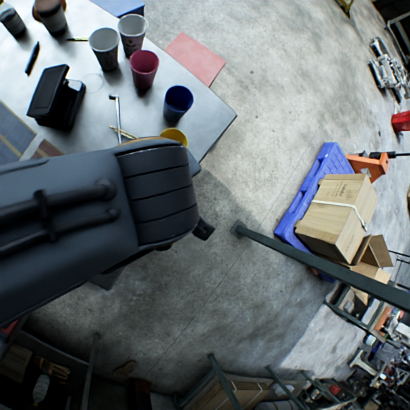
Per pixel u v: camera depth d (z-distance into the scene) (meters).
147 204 0.125
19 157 0.381
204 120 0.550
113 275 0.514
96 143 0.457
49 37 0.347
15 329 0.308
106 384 1.195
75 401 0.861
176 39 0.731
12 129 0.360
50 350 0.793
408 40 2.189
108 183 0.092
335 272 0.649
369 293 0.508
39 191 0.059
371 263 1.525
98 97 0.439
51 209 0.069
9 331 0.273
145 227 0.128
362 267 1.625
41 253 0.065
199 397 1.360
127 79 0.457
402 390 6.186
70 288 0.087
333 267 0.669
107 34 0.346
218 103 0.557
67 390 0.836
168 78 0.496
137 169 0.119
